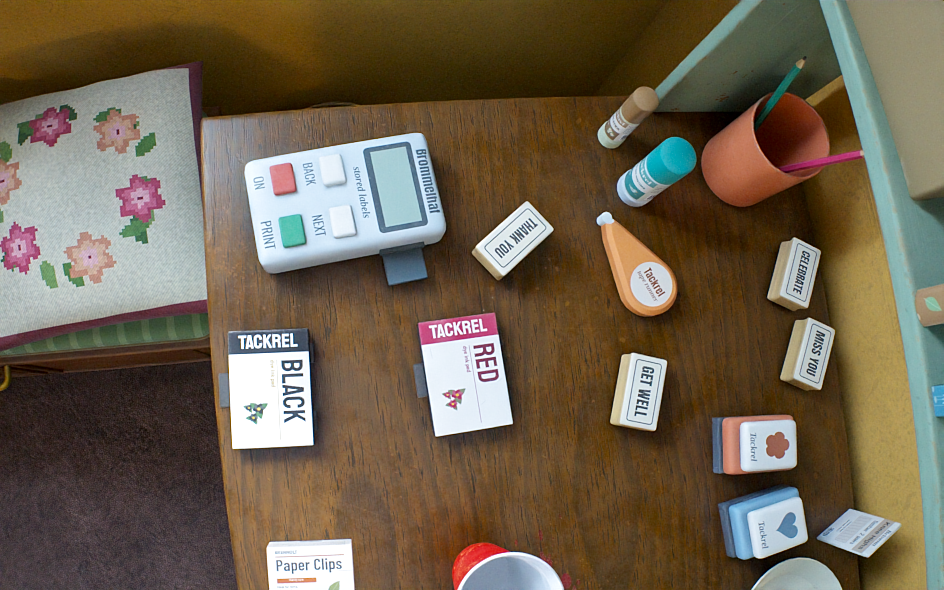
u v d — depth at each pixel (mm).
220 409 539
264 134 584
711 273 632
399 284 581
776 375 626
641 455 591
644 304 595
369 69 1073
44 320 713
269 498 533
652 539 579
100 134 736
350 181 549
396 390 566
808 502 610
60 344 803
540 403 584
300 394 535
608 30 1031
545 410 583
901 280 357
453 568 535
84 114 739
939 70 319
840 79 629
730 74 573
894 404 598
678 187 642
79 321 730
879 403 619
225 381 529
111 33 836
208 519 1213
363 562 537
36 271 695
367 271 579
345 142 595
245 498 530
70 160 722
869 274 623
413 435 562
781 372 627
